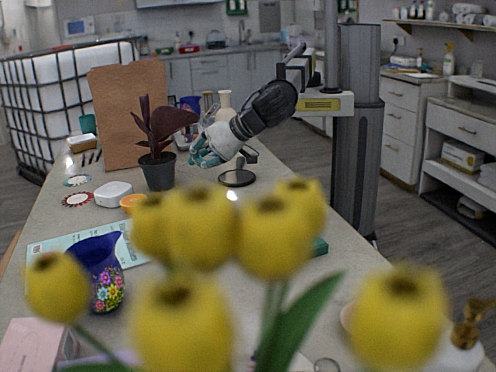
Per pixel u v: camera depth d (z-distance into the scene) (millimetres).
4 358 439
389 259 1968
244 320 613
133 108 1210
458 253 1949
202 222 159
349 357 523
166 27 4536
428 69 2662
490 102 2202
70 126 2664
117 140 1234
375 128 1505
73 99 2654
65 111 2608
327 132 3710
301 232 163
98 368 195
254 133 770
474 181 2130
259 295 669
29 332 491
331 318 603
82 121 1645
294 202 172
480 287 1669
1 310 624
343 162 1592
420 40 2794
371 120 1491
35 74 2451
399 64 2899
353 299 641
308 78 1255
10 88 2874
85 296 185
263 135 4092
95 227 905
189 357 104
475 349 363
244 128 771
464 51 2375
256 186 1095
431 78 2326
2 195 2991
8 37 4626
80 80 2665
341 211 1688
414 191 2659
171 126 1014
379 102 1496
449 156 2379
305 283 693
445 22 2214
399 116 2569
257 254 160
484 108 2048
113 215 972
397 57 2927
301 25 4833
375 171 1591
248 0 4707
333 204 1743
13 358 441
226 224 165
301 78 1061
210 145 788
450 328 548
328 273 715
